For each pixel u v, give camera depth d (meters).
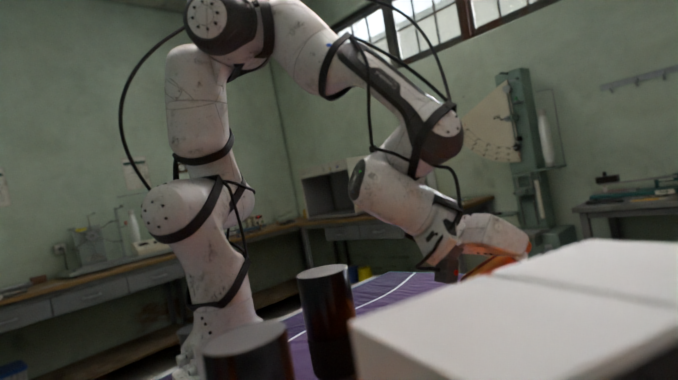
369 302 1.143
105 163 3.830
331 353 0.694
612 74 2.772
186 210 0.722
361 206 0.701
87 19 3.877
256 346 0.429
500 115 3.017
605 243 0.424
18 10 3.554
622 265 0.348
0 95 3.408
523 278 0.357
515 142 2.938
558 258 0.399
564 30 2.921
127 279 3.279
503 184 3.361
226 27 0.699
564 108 2.985
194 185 0.762
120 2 4.084
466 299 0.328
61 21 3.741
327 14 4.404
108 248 3.774
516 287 0.336
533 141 2.918
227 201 0.817
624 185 2.815
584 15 2.833
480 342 0.250
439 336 0.268
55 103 3.635
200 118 0.776
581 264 0.368
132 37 4.116
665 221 2.703
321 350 0.700
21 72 3.512
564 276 0.344
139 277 3.336
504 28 3.186
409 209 0.690
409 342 0.268
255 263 4.742
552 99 3.029
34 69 3.570
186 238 0.745
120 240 3.470
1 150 3.371
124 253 3.696
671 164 2.641
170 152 4.229
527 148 2.936
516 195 3.037
